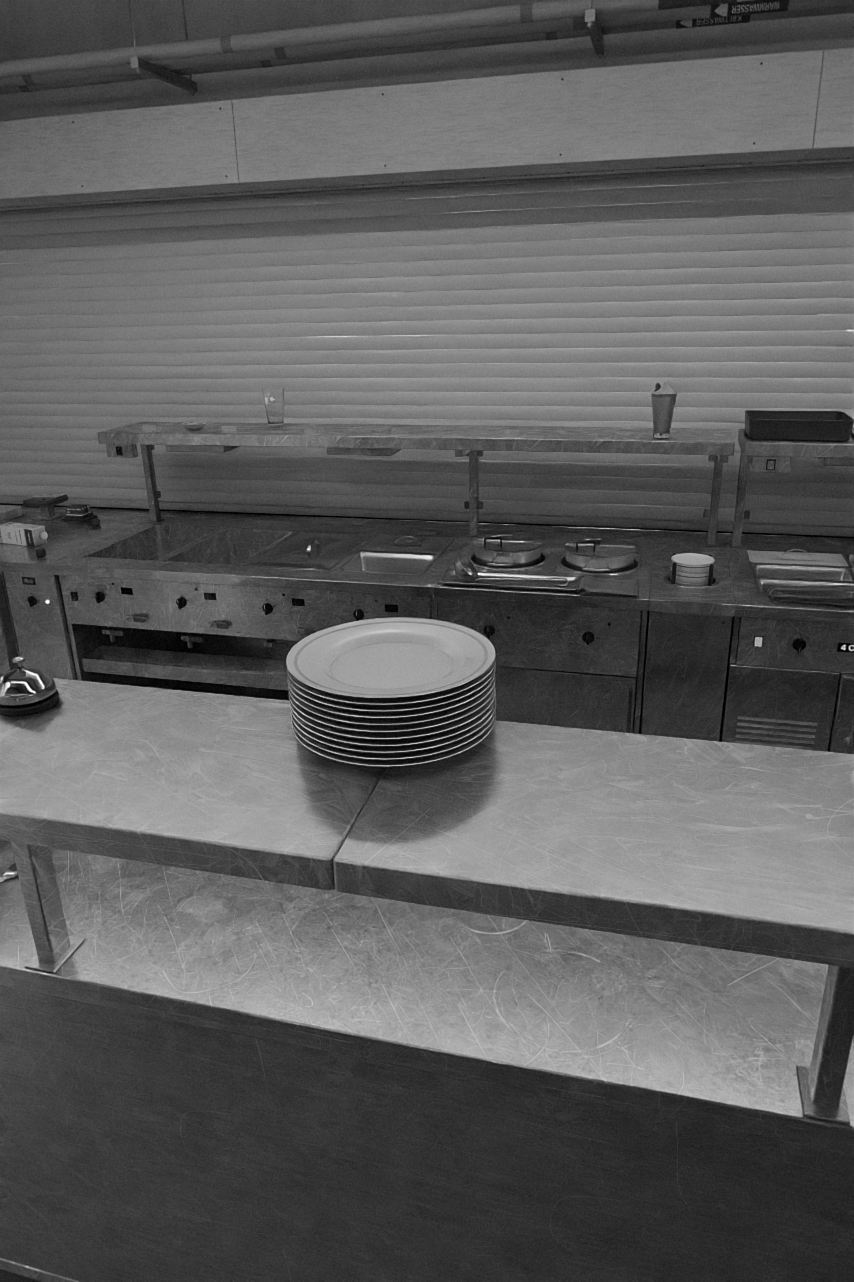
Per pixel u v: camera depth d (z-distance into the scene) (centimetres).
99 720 118.2
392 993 121.8
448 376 353.3
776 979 122.5
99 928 135.9
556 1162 114.6
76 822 95.1
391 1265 130.9
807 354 317.5
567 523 361.9
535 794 98.2
